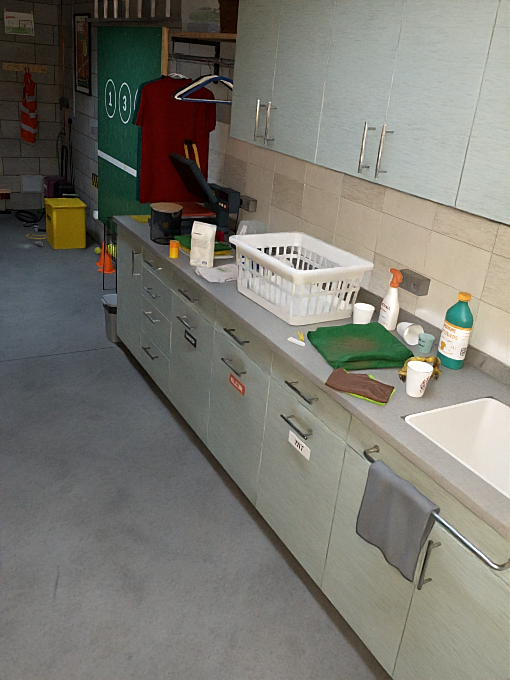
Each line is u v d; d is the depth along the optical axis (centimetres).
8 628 217.3
